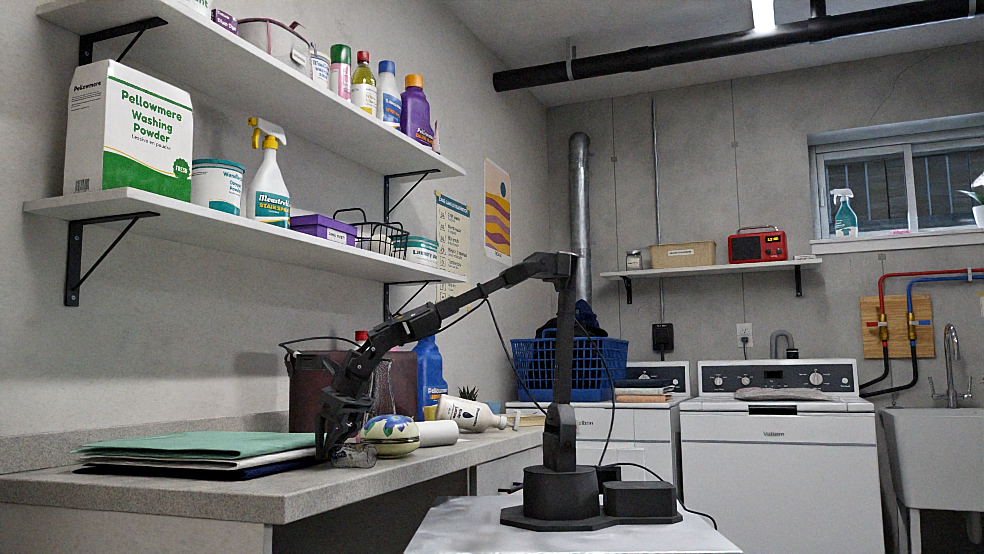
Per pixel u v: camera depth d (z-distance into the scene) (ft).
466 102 9.995
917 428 8.974
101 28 4.402
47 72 4.287
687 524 3.875
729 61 11.477
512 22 10.080
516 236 11.516
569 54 10.505
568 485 3.902
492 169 10.718
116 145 4.091
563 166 13.145
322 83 5.905
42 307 4.172
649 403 9.480
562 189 13.105
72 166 4.107
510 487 5.747
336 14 7.155
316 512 3.275
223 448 3.563
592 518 3.920
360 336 6.628
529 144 12.378
